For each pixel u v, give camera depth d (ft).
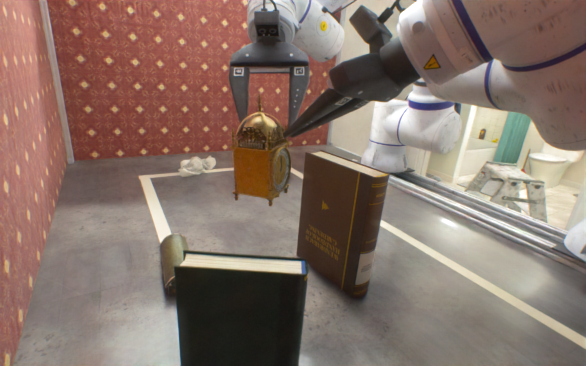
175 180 3.855
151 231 2.698
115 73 4.171
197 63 4.615
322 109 1.391
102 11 3.893
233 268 1.147
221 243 2.598
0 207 1.587
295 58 1.940
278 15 1.783
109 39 4.019
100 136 4.330
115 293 1.973
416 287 2.238
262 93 5.253
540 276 2.474
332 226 2.123
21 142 2.114
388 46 1.223
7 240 1.624
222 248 2.530
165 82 4.495
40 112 2.849
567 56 0.975
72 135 4.171
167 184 3.716
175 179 3.886
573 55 0.970
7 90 1.955
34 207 2.227
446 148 3.866
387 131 4.249
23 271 1.811
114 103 4.280
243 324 1.206
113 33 4.019
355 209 1.936
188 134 4.893
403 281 2.292
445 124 3.671
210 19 4.504
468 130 13.565
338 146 6.730
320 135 6.112
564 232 3.016
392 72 1.218
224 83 4.898
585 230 2.561
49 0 3.630
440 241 2.888
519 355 1.742
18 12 2.508
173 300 1.951
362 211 1.895
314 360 1.621
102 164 4.216
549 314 2.071
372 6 5.995
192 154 4.951
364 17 1.275
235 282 1.140
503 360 1.704
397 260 2.544
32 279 1.962
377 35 1.275
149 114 4.534
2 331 1.417
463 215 3.395
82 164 4.160
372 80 1.197
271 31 1.844
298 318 1.192
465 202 3.813
